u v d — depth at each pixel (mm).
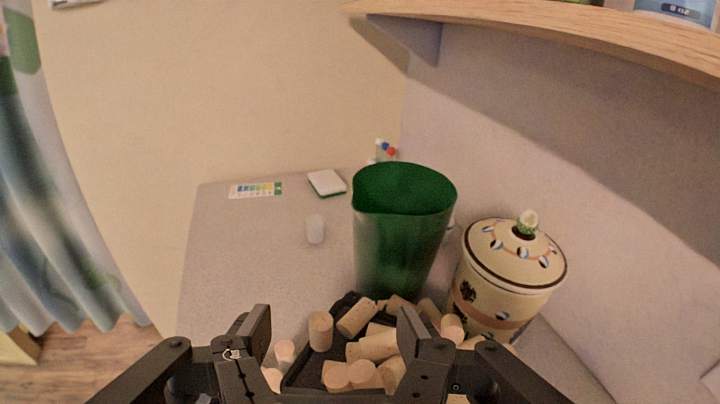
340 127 770
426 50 595
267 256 502
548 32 200
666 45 101
